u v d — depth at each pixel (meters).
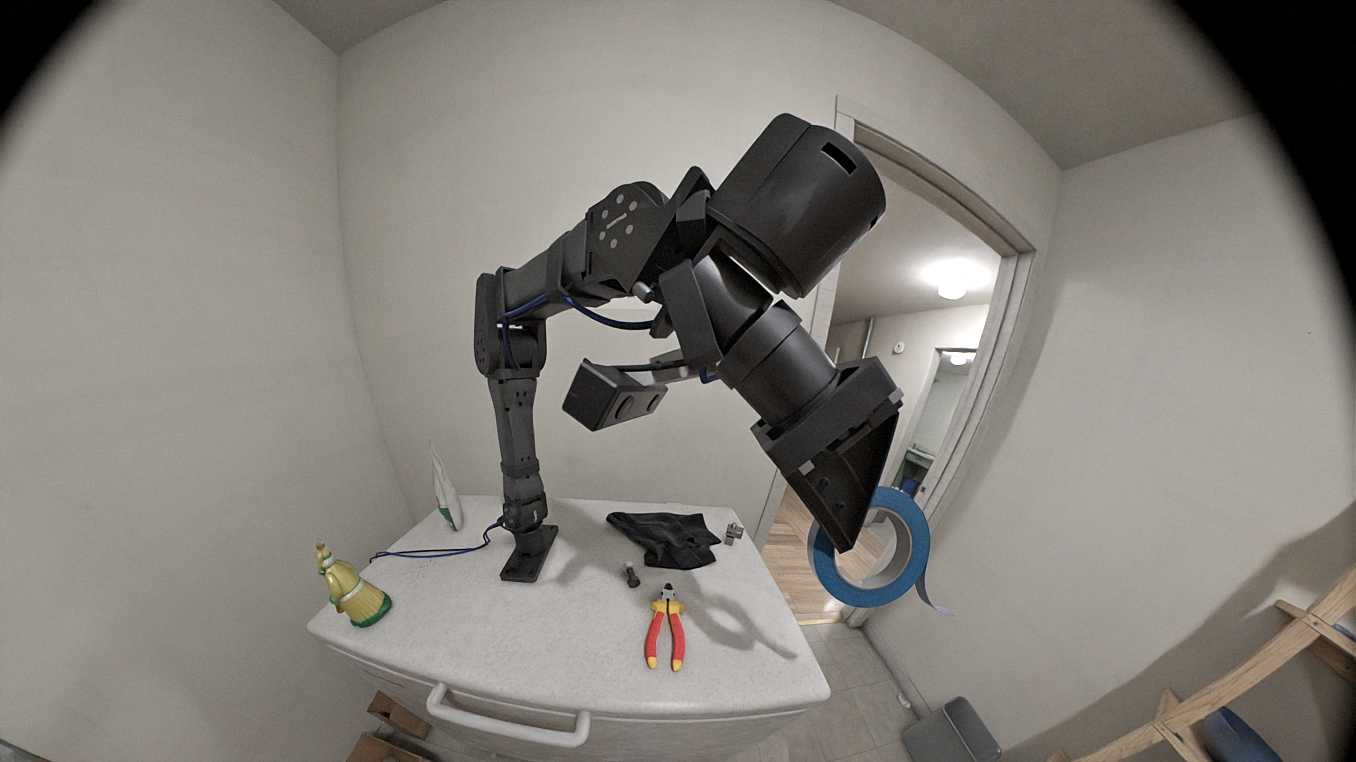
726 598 0.425
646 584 0.450
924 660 0.811
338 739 0.468
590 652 0.329
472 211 0.376
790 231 0.068
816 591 1.554
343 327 0.466
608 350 0.600
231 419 0.241
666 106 0.240
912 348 1.546
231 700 0.212
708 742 0.387
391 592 0.372
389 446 0.743
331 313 0.413
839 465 0.129
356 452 0.622
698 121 0.258
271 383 0.315
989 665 0.511
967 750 0.410
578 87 0.207
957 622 0.688
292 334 0.328
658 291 0.136
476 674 0.280
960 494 0.722
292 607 0.416
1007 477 0.513
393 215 0.341
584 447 0.754
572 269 0.145
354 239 0.351
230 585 0.260
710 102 0.225
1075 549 0.277
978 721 0.475
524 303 0.202
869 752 0.688
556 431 0.727
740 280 0.098
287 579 0.409
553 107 0.236
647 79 0.197
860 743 0.728
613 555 0.517
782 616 0.388
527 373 0.296
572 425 0.717
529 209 0.390
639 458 0.769
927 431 3.063
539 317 0.243
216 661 0.202
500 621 0.358
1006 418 0.490
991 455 0.571
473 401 0.671
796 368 0.108
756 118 0.236
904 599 0.995
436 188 0.323
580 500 0.723
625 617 0.385
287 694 0.354
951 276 0.757
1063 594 0.302
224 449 0.238
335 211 0.279
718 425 0.701
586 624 0.369
